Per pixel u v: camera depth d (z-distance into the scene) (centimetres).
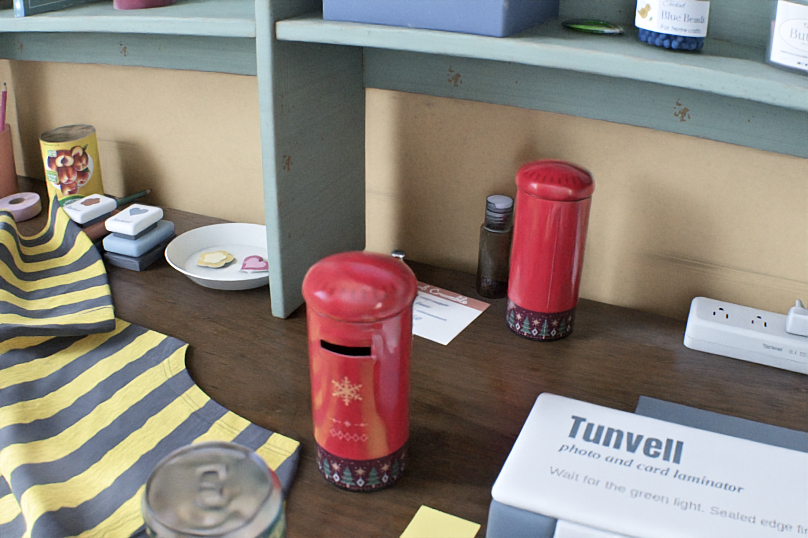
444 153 77.1
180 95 89.0
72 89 97.1
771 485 39.0
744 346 62.1
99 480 47.7
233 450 36.3
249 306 70.9
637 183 69.4
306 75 63.3
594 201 72.2
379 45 53.9
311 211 69.3
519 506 39.7
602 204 71.9
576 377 61.0
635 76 46.9
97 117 97.0
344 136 72.3
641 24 49.6
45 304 69.2
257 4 56.3
